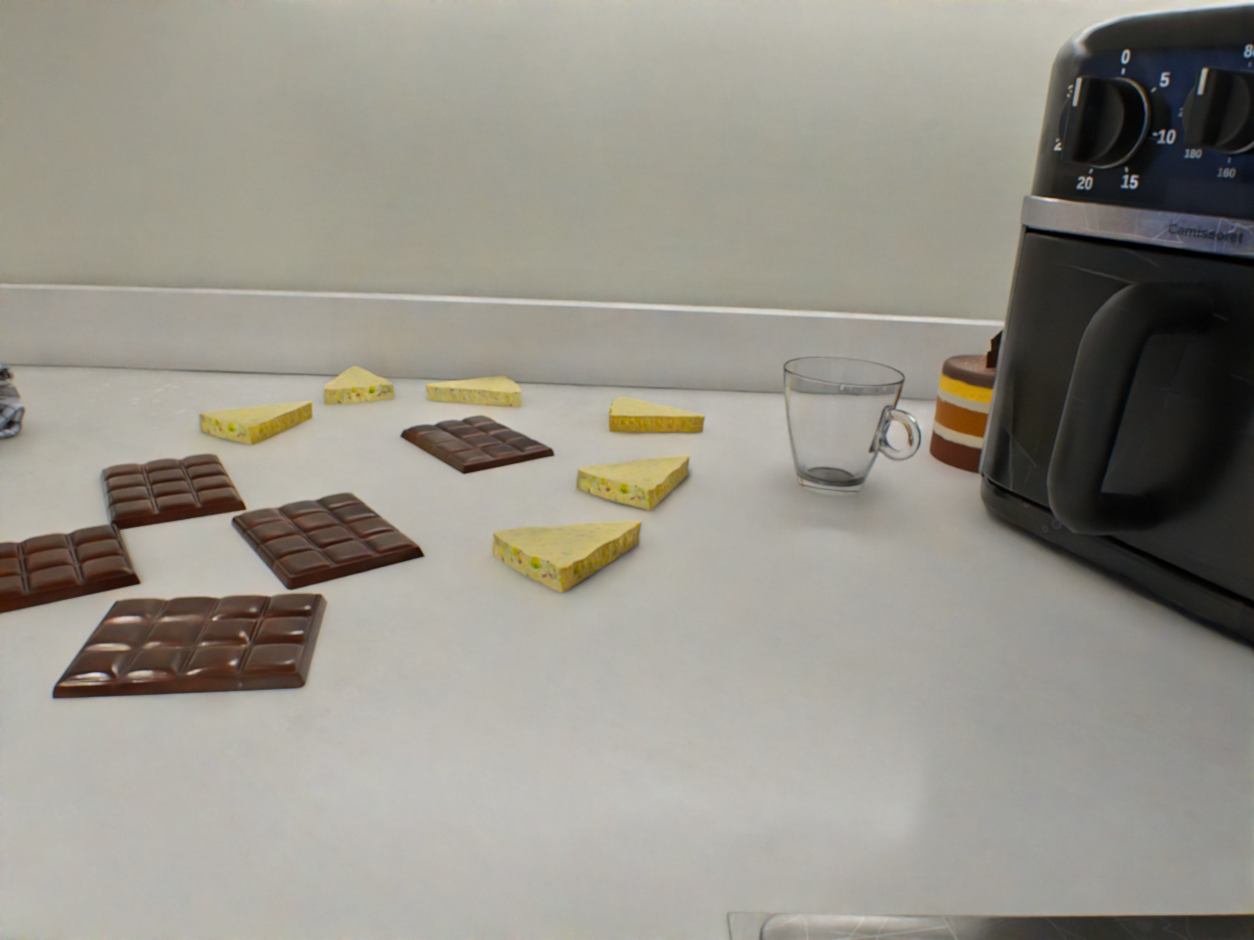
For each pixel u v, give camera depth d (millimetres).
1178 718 381
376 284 853
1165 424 454
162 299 842
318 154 813
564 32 779
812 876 290
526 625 437
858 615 460
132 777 319
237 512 550
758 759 347
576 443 705
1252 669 421
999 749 358
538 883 283
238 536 517
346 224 834
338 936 260
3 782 312
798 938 254
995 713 381
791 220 834
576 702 378
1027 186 823
